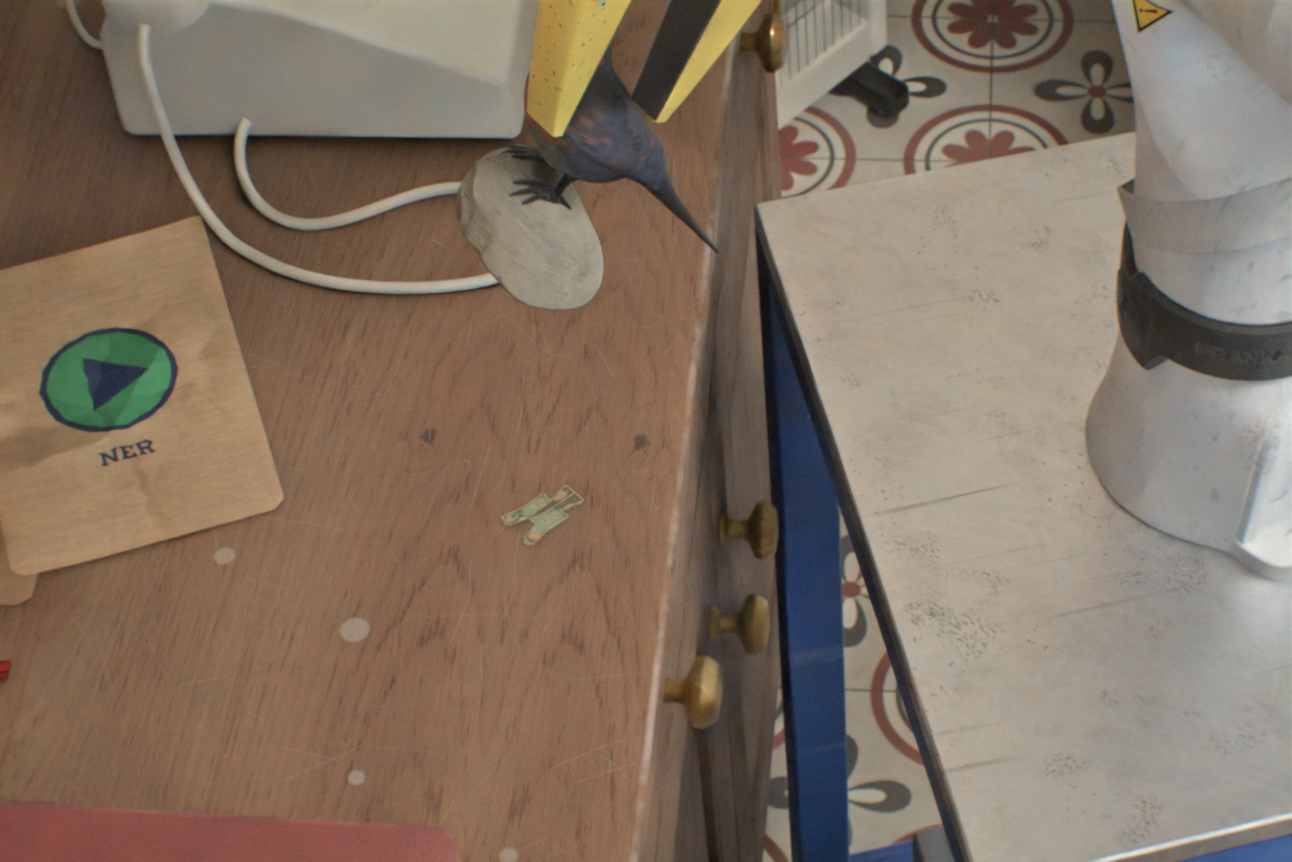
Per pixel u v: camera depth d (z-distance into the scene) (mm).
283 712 1310
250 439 1412
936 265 1597
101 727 1310
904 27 2894
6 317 1476
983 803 1372
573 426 1407
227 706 1314
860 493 1498
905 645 1435
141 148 1554
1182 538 1464
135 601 1356
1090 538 1469
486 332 1450
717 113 1540
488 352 1441
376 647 1330
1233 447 1412
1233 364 1380
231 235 1497
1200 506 1447
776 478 1774
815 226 1622
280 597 1352
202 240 1502
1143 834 1355
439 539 1368
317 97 1517
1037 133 2786
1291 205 1309
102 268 1495
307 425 1419
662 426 1403
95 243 1510
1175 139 1317
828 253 1609
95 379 1445
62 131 1567
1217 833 1353
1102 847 1352
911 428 1524
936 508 1489
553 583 1347
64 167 1549
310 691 1316
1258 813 1357
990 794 1375
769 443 1774
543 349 1440
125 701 1319
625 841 1254
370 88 1509
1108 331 1558
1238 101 1311
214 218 1499
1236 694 1402
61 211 1527
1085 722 1398
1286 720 1390
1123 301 1416
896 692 2380
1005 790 1376
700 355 1442
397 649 1328
